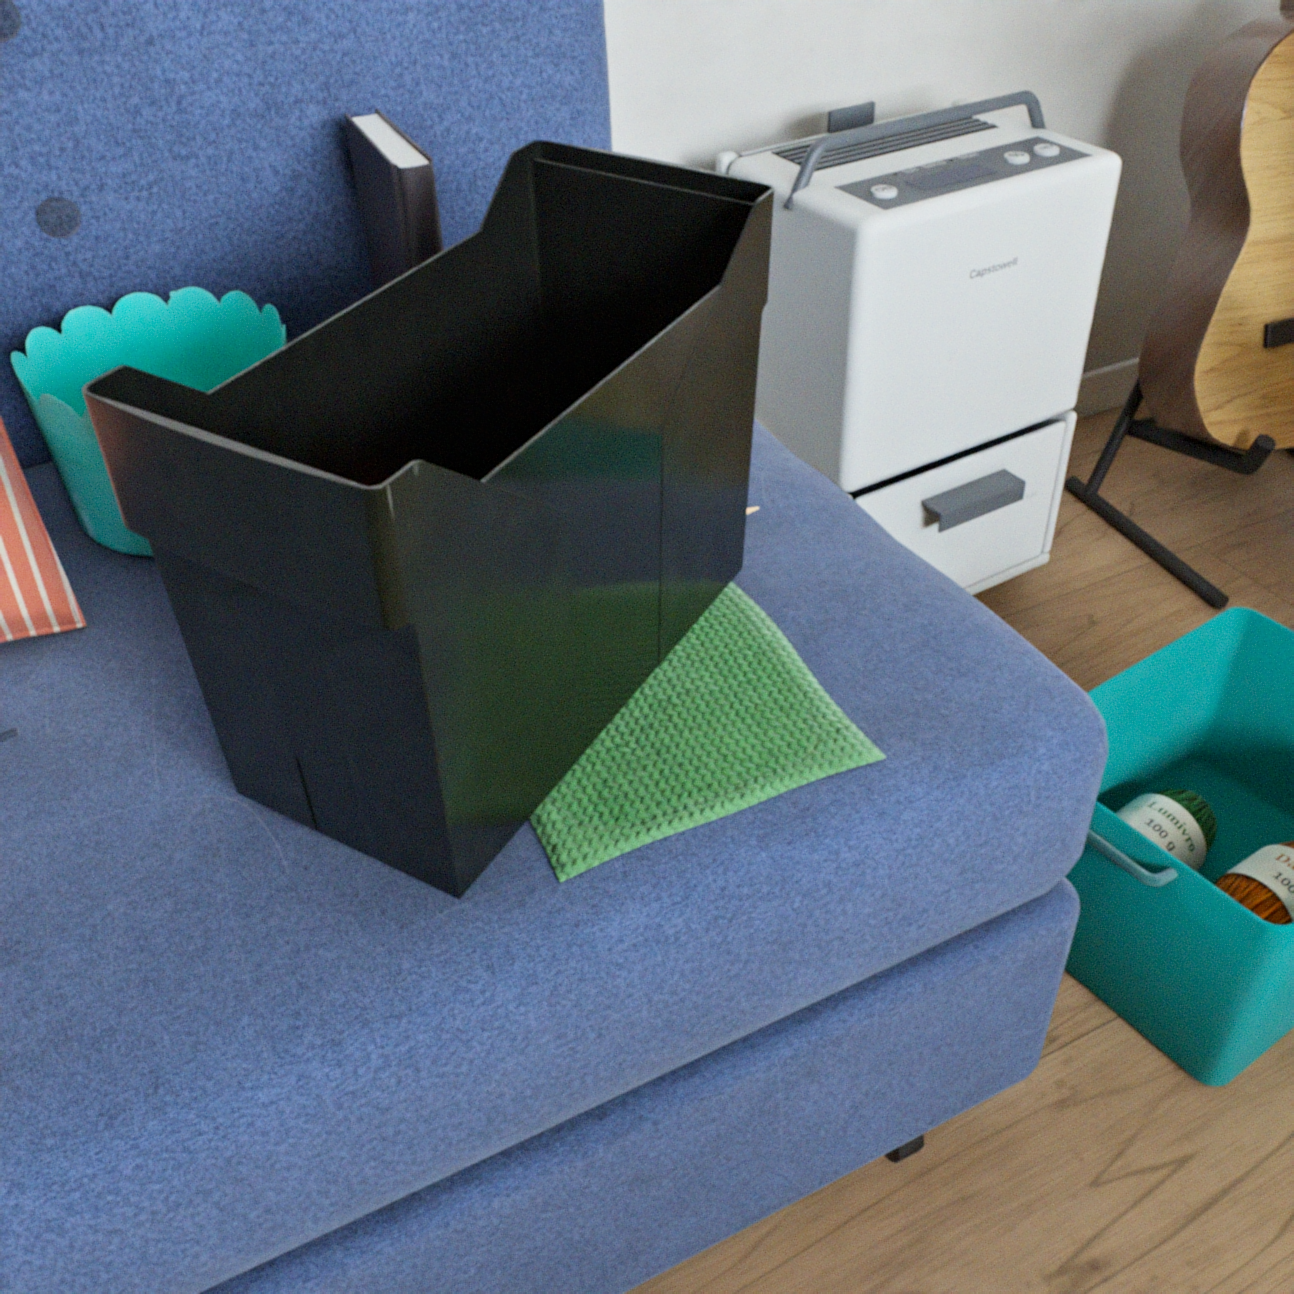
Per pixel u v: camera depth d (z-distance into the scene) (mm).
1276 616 1520
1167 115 1673
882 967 793
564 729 702
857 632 825
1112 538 1657
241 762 689
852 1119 879
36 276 987
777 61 1373
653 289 780
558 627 653
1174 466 1792
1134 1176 981
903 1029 841
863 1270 931
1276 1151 994
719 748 739
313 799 673
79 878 680
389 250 975
